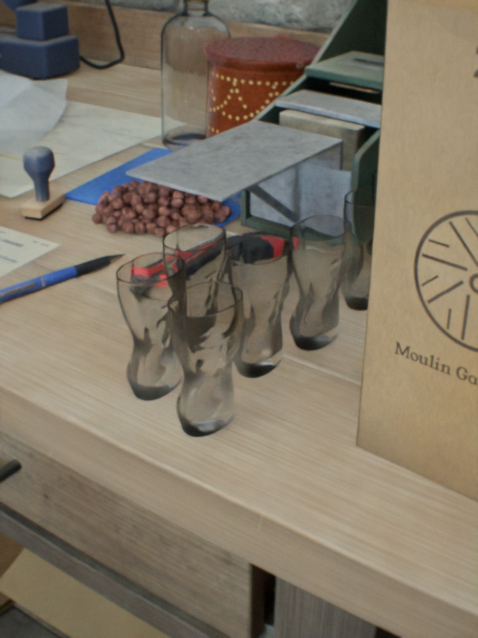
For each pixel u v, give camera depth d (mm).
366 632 534
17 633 1236
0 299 713
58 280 742
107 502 657
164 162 672
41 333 674
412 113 437
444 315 471
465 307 460
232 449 551
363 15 878
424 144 439
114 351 652
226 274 759
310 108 780
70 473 672
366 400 532
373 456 544
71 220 862
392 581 459
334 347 655
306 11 1203
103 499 659
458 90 415
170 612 675
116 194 866
